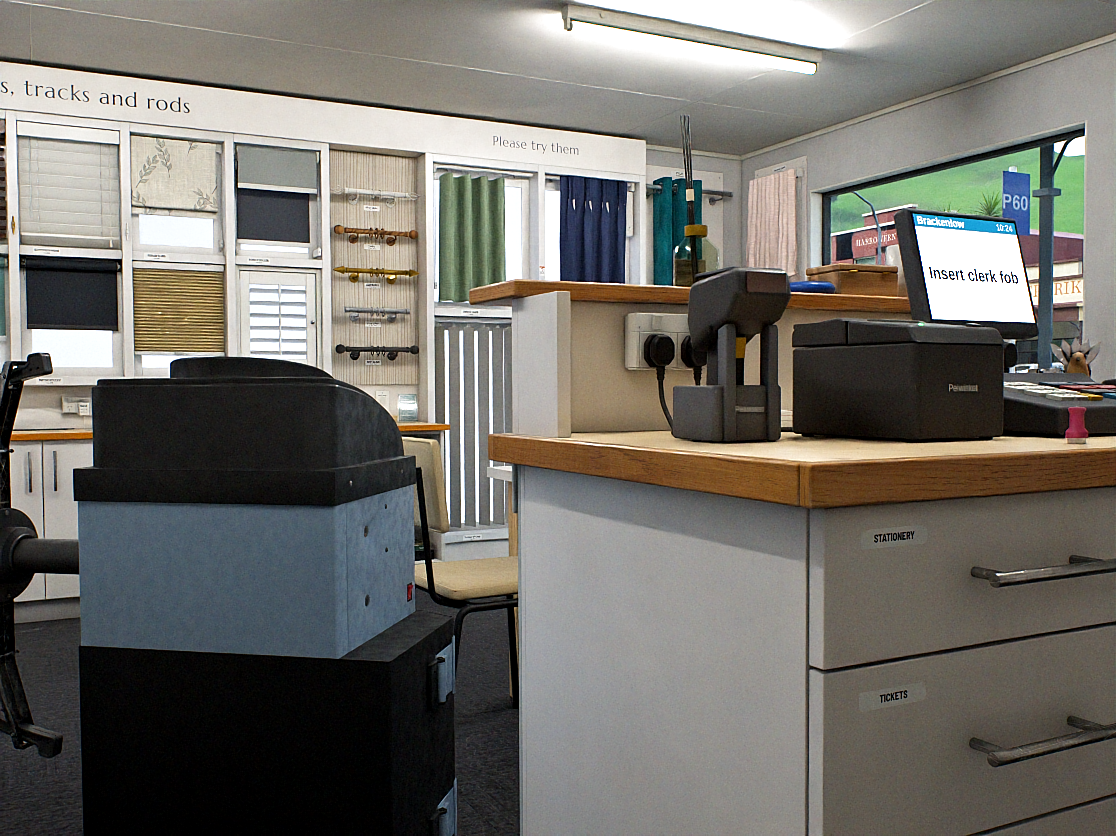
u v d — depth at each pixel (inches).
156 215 193.42
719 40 166.19
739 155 254.83
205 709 74.26
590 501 45.59
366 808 71.95
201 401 73.64
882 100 206.41
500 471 125.15
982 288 53.91
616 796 44.08
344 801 72.27
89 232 186.69
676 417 44.80
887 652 33.74
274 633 73.05
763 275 41.24
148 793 75.48
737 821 36.52
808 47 173.92
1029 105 182.42
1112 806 39.26
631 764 42.92
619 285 52.57
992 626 35.97
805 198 234.47
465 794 98.49
